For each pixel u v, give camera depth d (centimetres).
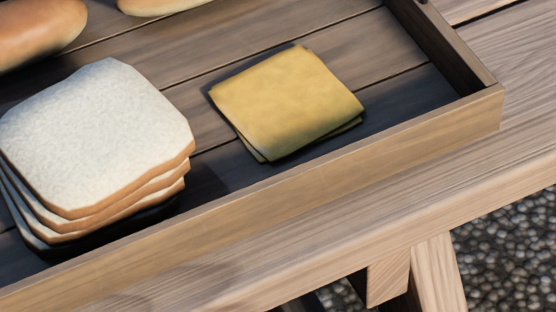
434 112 87.4
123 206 83.8
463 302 98.3
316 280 87.1
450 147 90.5
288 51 96.1
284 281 85.2
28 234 84.9
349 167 86.4
